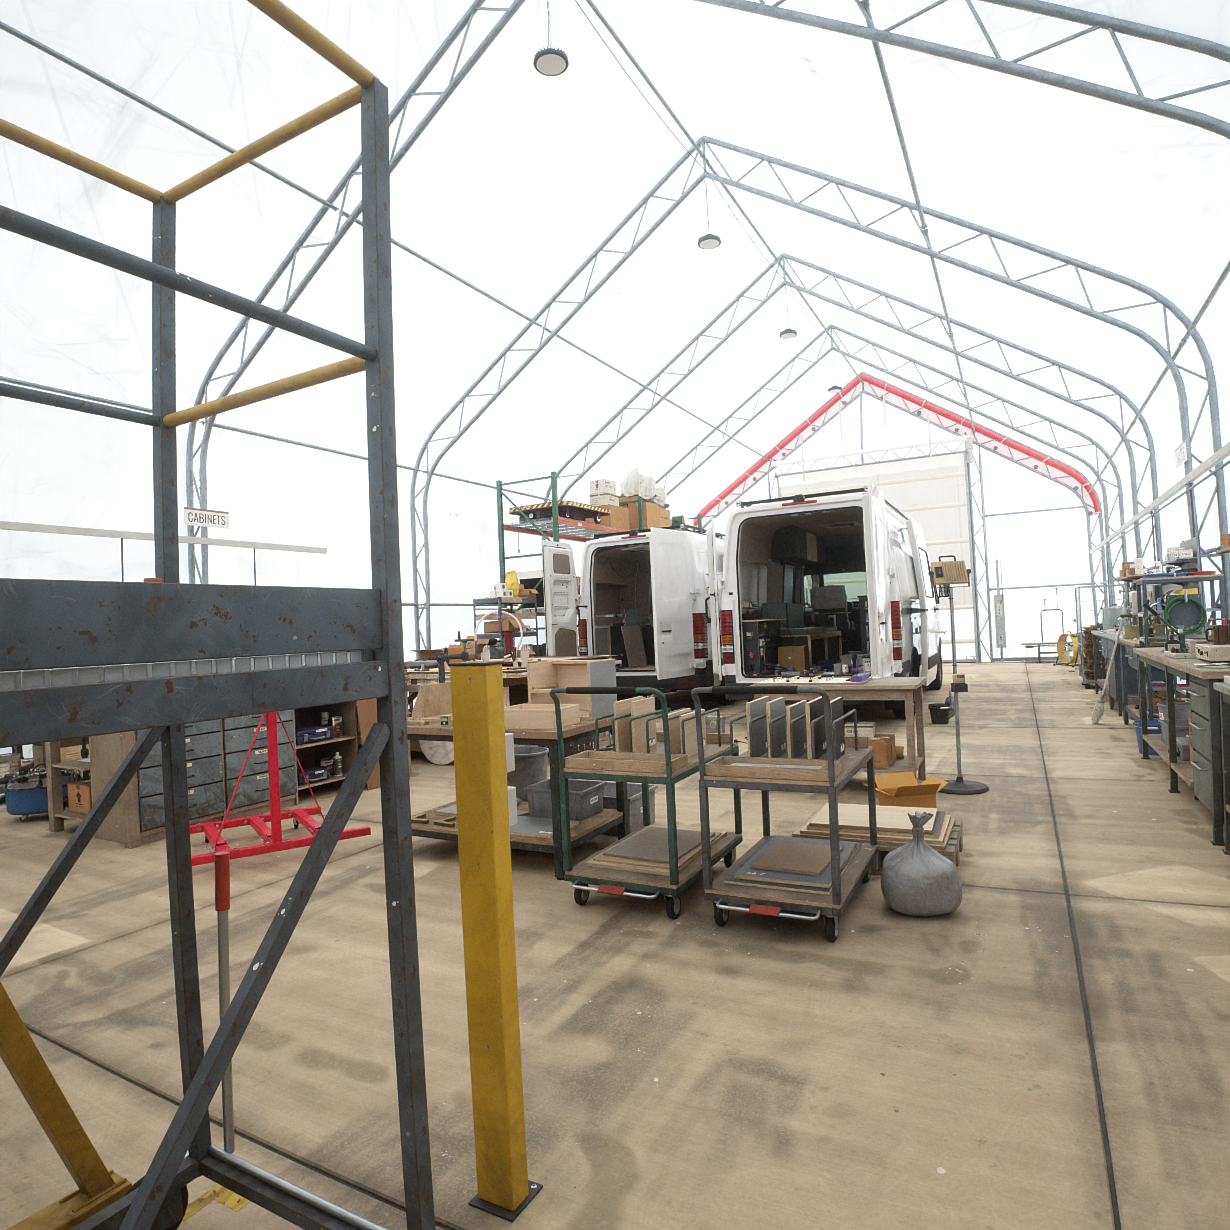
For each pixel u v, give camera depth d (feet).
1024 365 39.670
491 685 5.337
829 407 65.543
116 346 25.036
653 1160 5.729
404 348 32.952
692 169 33.231
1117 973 8.214
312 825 15.187
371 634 4.096
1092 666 37.045
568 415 44.912
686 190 32.055
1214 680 12.328
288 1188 4.725
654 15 23.885
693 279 40.278
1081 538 56.710
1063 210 22.748
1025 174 21.946
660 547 32.782
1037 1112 5.978
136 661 2.970
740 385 54.001
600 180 30.922
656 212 34.349
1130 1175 5.167
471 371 36.725
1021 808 15.509
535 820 13.943
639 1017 7.962
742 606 30.876
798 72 23.003
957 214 26.858
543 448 46.513
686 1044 7.387
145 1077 7.019
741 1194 5.314
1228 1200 4.819
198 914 11.461
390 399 4.239
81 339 24.088
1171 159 17.697
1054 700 33.135
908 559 28.471
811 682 18.198
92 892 12.586
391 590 4.180
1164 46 14.443
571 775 11.222
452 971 9.259
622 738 12.401
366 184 4.234
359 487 36.413
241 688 3.346
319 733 20.042
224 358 28.072
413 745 25.420
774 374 55.361
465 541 43.344
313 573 33.779
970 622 60.131
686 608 34.103
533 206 30.197
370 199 4.218
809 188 31.648
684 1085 6.702
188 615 3.177
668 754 10.472
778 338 51.176
